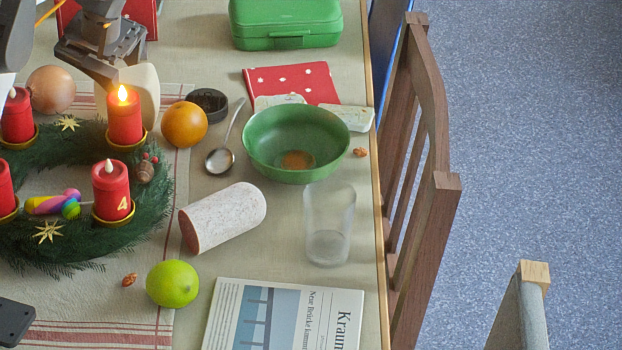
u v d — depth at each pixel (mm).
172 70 2008
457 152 3014
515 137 3065
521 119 3122
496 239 2781
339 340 1560
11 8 1439
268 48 2050
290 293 1621
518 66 3299
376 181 1810
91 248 1625
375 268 1672
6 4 1442
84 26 1759
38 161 1769
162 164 1743
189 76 1996
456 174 1555
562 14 3503
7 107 1699
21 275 1641
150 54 2041
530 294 1399
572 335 2561
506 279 2684
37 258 1622
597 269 2713
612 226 2822
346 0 2181
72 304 1604
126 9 2016
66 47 1790
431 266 1622
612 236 2796
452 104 3162
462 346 2533
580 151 3029
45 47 2051
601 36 3423
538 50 3360
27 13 1459
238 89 1972
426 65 1732
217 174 1800
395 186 1948
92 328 1573
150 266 1661
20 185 1751
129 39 1801
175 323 1586
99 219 1622
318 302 1610
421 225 1598
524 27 3445
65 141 1784
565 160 3001
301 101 1920
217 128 1895
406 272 1669
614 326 2582
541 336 1351
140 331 1571
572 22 3472
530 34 3419
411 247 1799
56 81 1859
